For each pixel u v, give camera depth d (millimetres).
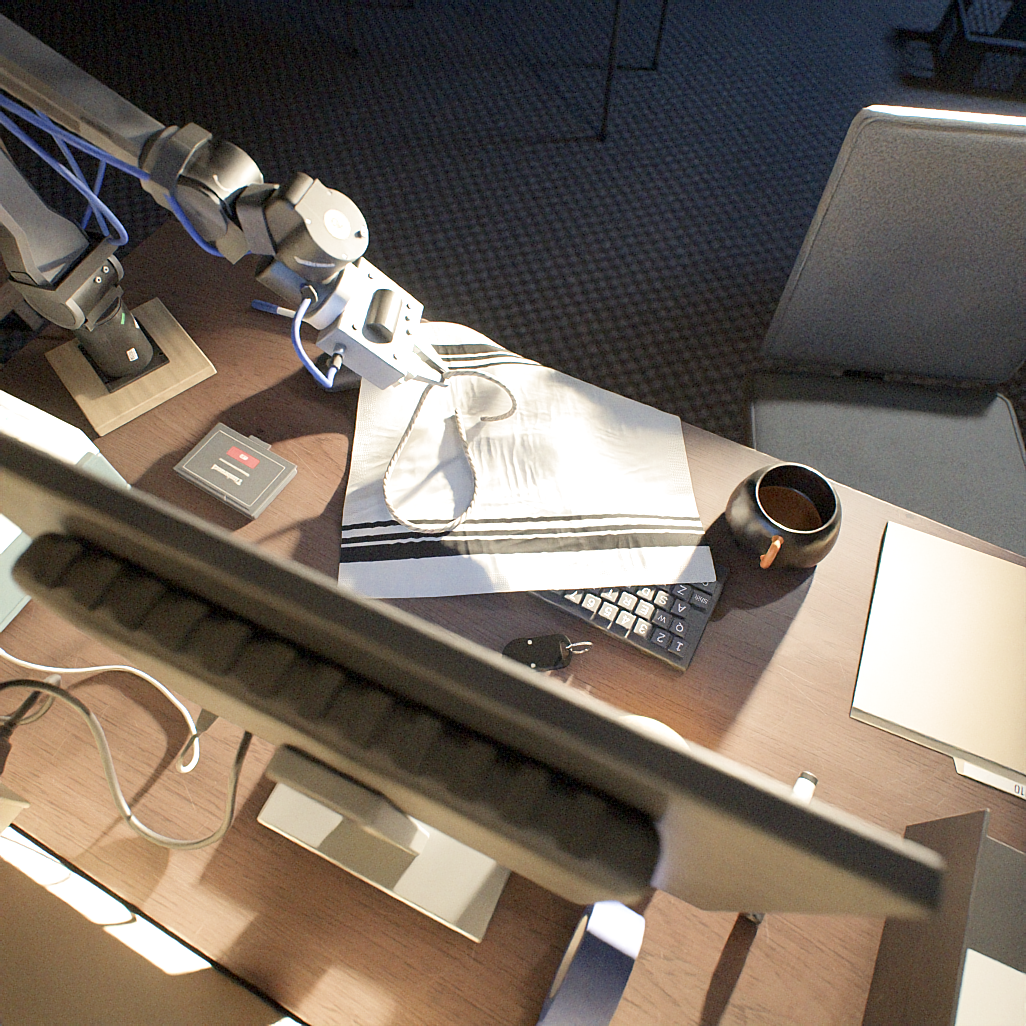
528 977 565
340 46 2592
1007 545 1065
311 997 557
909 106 2435
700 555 732
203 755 647
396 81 2481
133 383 841
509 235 2088
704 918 586
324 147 2291
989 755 649
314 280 591
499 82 2482
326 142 2304
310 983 561
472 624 712
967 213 966
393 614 277
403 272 2008
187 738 654
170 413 839
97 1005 389
